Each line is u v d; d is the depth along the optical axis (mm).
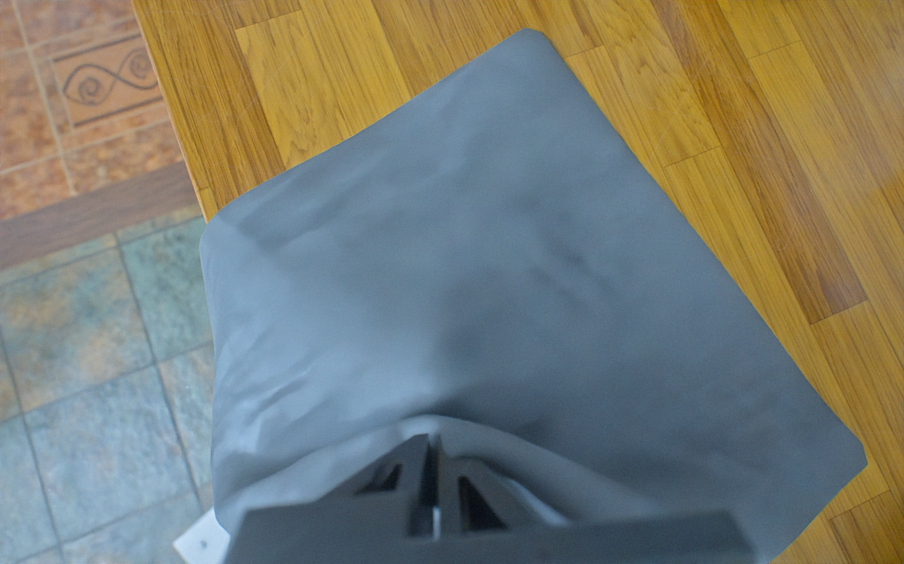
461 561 64
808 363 189
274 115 190
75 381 1016
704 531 66
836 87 209
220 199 183
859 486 183
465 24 202
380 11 200
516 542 66
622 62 204
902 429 188
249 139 188
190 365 1036
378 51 197
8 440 990
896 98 210
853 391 189
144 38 191
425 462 105
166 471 1001
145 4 193
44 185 1073
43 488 982
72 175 1080
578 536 66
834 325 192
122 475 994
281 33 195
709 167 199
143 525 983
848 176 203
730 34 209
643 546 64
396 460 103
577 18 206
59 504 978
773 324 191
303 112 191
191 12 194
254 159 187
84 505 981
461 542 67
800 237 197
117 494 988
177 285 1060
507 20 203
